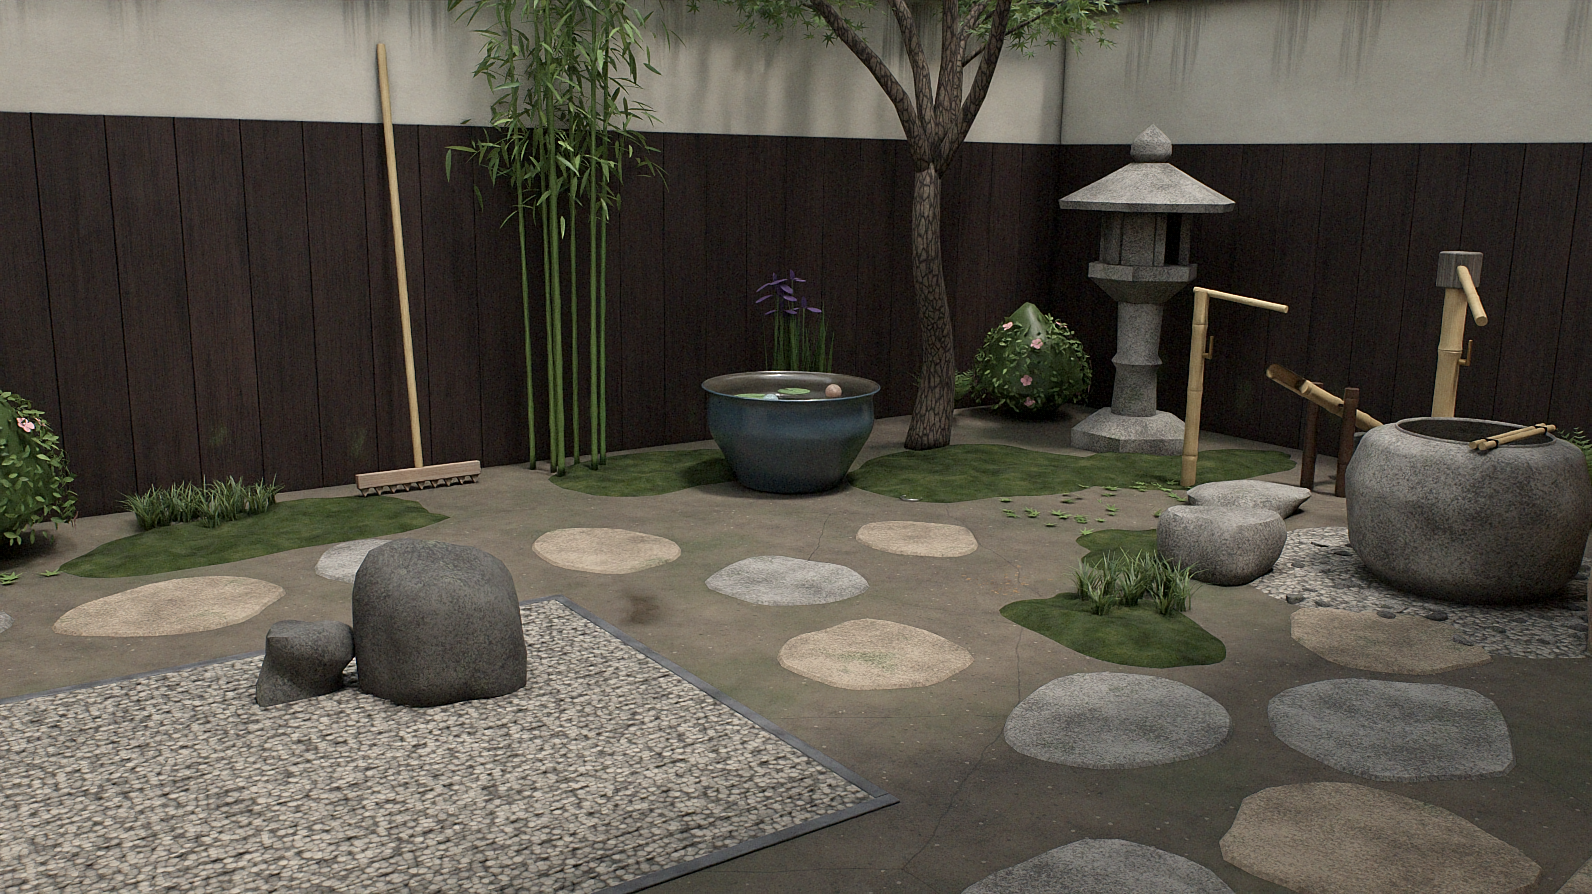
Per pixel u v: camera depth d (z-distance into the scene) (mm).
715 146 4895
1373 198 4739
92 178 3737
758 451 4171
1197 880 1976
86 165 3723
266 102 3976
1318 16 4846
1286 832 2124
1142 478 4545
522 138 4456
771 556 3574
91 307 3792
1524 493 3134
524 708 2562
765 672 2777
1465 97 4444
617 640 2941
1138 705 2619
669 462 4667
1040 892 1936
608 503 4130
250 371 4076
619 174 4379
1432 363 4627
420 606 2519
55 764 2298
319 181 4097
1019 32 4994
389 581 2569
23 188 3644
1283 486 4201
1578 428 4256
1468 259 3713
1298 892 1960
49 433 3520
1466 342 4521
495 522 3893
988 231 5764
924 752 2410
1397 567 3301
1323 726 2534
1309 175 4935
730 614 3131
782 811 2176
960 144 4619
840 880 1974
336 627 2615
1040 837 2110
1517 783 2325
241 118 3943
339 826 2099
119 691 2618
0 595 3182
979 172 5674
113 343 3841
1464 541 3182
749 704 2611
